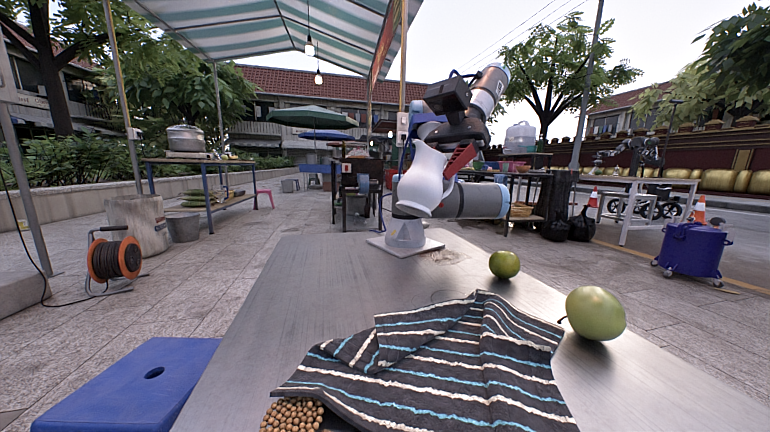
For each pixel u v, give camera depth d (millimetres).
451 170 403
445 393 265
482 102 453
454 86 384
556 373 301
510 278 559
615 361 323
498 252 550
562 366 312
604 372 304
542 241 2697
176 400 481
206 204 2521
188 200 2668
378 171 2032
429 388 271
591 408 257
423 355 317
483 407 251
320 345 310
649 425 241
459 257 680
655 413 253
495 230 3113
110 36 2034
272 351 322
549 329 377
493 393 258
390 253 691
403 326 346
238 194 3560
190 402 251
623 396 272
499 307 402
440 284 521
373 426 228
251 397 258
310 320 388
